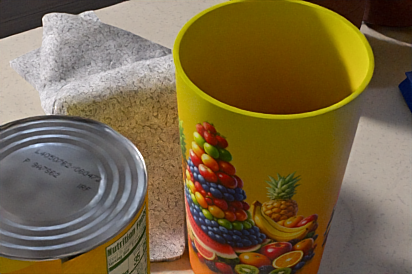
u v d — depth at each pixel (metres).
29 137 0.363
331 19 0.389
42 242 0.323
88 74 0.534
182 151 0.392
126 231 0.332
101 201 0.338
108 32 0.549
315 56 0.405
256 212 0.378
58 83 0.527
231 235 0.394
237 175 0.365
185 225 0.466
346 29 0.384
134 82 0.458
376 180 0.494
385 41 0.587
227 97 0.423
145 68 0.465
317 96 0.416
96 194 0.340
